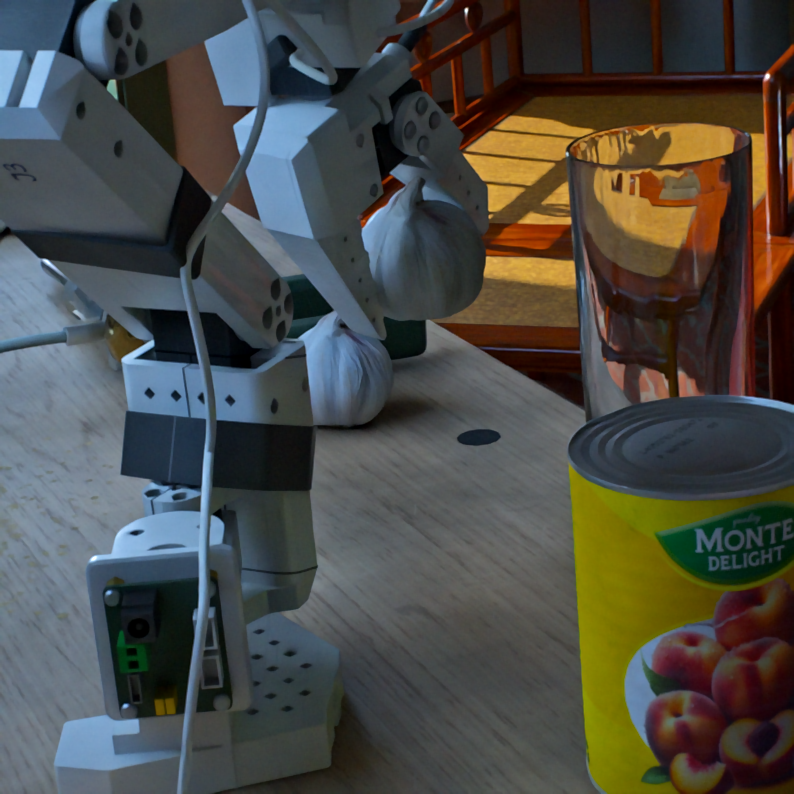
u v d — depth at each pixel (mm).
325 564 781
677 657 572
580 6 3344
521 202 2745
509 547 782
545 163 2938
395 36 2889
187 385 660
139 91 3785
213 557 600
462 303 772
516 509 815
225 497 664
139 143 578
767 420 602
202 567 592
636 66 4208
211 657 595
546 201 2739
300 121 709
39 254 625
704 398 623
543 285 2391
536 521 802
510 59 3412
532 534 791
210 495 621
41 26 567
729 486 559
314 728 633
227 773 629
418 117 735
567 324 2244
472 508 820
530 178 2864
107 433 937
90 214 588
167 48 587
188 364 661
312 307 1050
